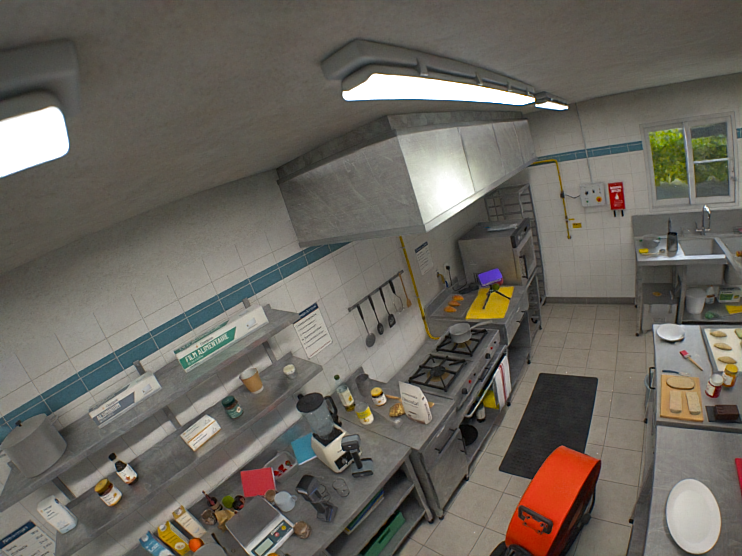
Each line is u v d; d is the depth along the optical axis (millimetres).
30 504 737
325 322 2029
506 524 1550
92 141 354
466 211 3469
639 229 2729
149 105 351
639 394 1986
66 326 985
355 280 2227
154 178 764
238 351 1302
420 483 1638
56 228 685
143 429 1185
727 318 1901
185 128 512
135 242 1229
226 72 366
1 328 780
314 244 1791
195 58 294
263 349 1705
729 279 1832
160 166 680
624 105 2364
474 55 615
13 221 436
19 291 845
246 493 1398
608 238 3035
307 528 1102
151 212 1283
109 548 932
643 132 2348
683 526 587
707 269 1956
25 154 170
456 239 3271
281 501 1257
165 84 319
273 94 534
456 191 1480
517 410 2466
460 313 2683
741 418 765
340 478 1418
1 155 148
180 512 1136
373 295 2352
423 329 2802
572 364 2688
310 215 1716
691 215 2275
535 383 2676
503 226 2929
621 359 2430
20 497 583
